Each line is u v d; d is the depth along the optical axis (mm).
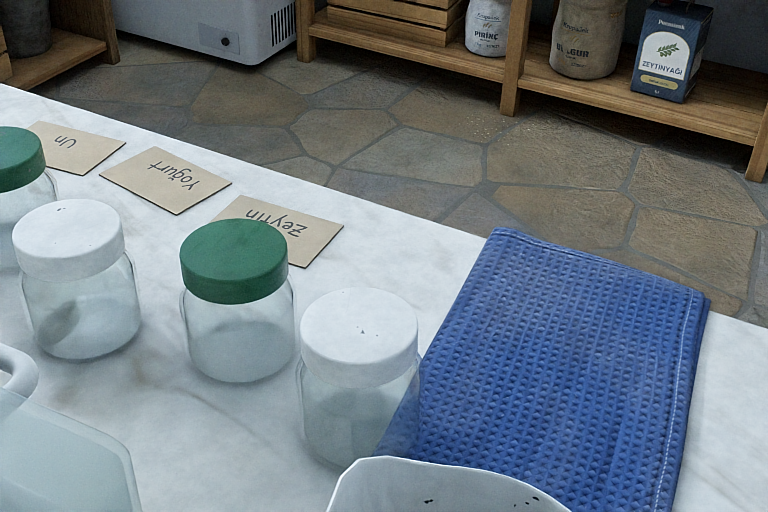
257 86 2754
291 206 658
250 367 525
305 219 643
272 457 472
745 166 2450
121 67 2836
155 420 490
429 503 276
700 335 554
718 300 1986
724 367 535
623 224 2212
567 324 558
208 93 2710
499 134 2558
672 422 493
